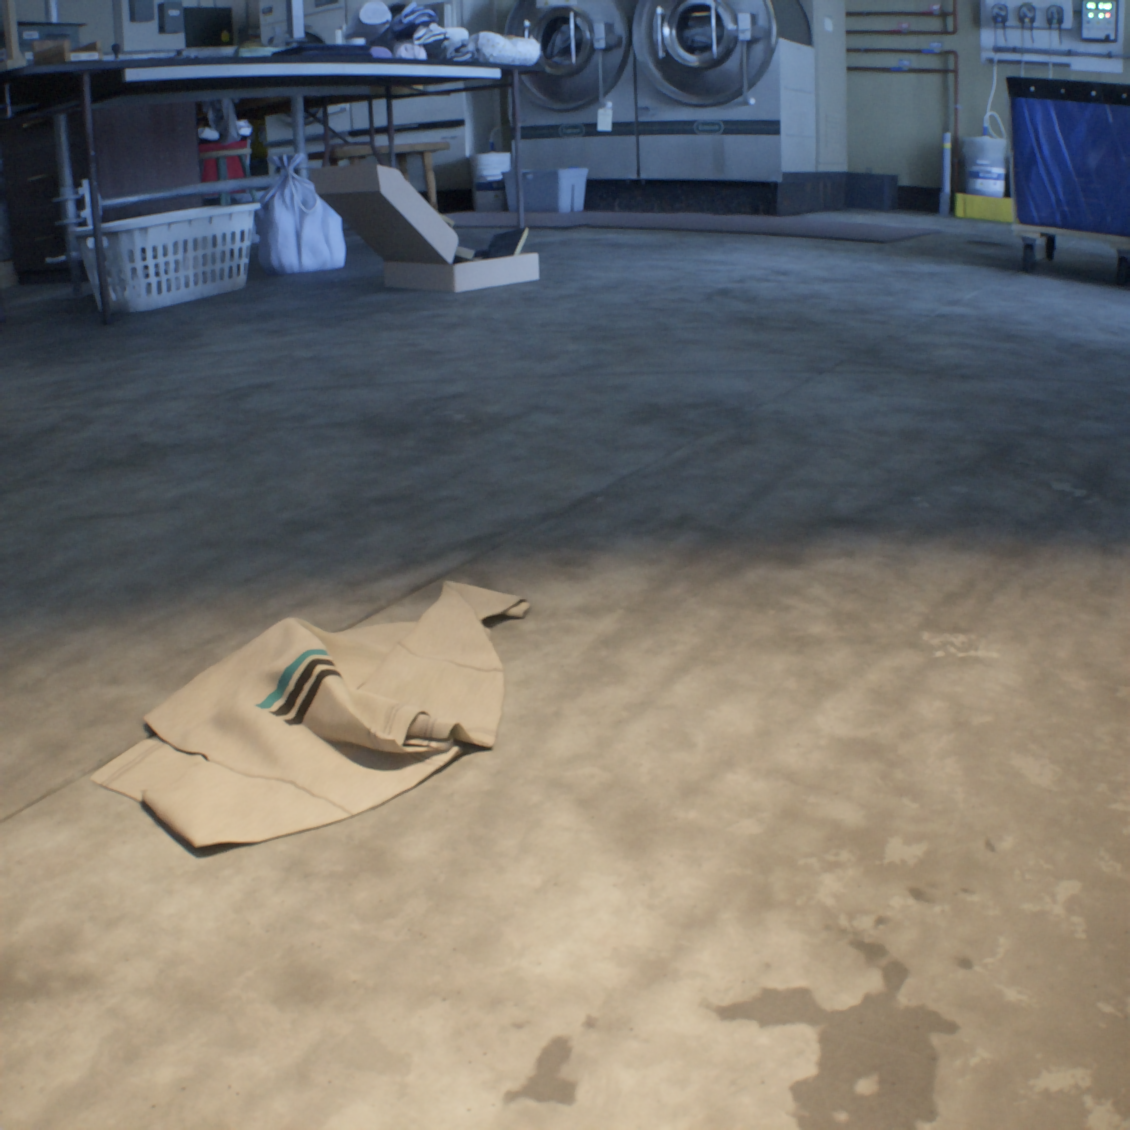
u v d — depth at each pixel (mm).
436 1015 452
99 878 541
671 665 759
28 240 4137
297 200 3317
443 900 529
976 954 465
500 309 2373
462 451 1290
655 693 723
